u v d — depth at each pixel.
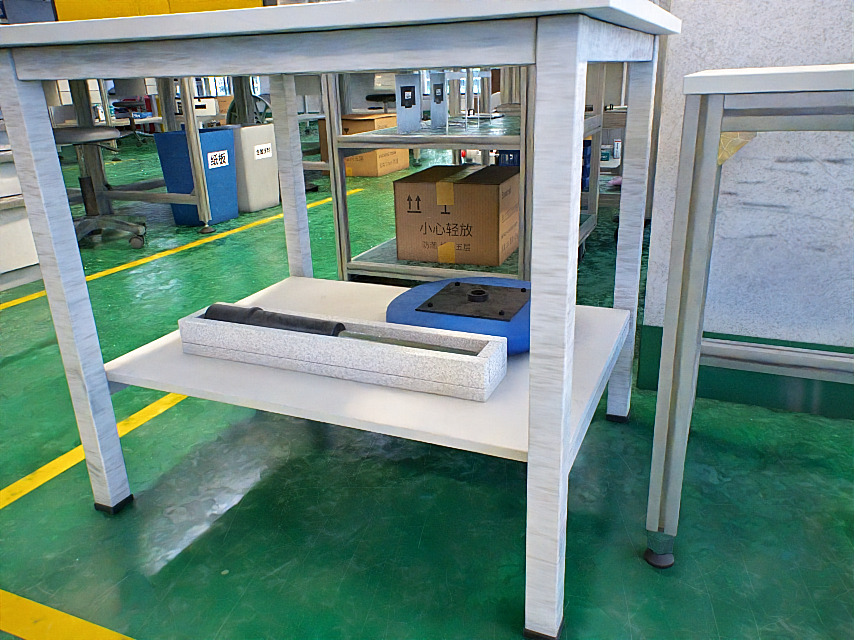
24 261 2.411
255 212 3.619
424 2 0.618
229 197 3.418
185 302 2.184
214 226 3.305
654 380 1.473
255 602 0.925
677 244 0.808
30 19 3.116
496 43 0.638
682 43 1.249
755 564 0.965
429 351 0.960
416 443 1.303
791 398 1.371
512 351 1.063
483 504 1.113
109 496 1.115
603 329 1.182
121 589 0.960
